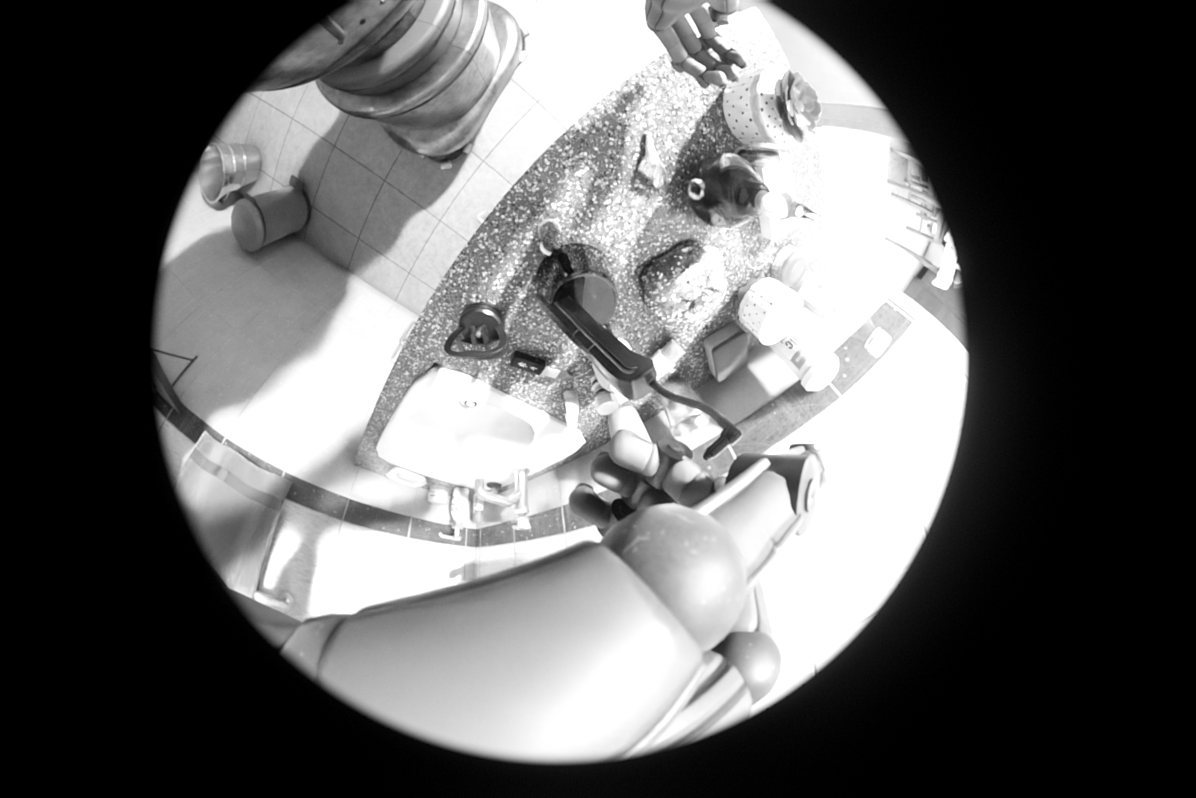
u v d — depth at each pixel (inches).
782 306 8.50
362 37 2.97
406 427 19.86
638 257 9.51
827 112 14.19
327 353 24.98
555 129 25.91
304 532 12.40
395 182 27.11
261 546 7.25
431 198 30.04
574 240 8.82
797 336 9.47
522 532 21.43
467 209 32.23
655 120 5.87
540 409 15.83
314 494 15.43
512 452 20.33
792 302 8.39
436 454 22.87
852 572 3.77
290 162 18.78
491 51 11.06
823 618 3.39
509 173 29.56
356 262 33.87
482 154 27.12
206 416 8.66
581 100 23.20
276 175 18.92
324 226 28.05
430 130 17.46
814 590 4.76
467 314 9.73
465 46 8.29
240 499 7.97
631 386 4.99
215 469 6.82
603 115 5.79
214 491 5.85
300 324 23.07
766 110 3.94
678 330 11.20
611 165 6.99
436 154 19.97
